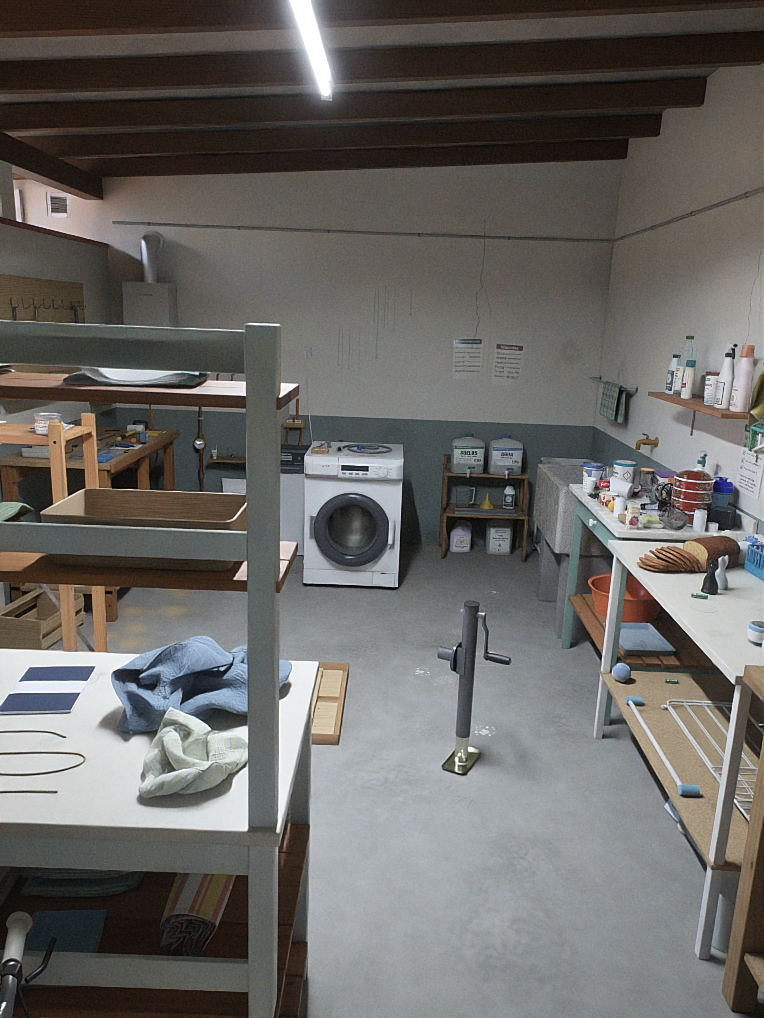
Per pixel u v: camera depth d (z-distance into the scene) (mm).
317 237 5378
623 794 2868
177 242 5404
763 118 3210
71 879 1653
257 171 5202
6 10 2634
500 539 5688
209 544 1167
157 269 5348
